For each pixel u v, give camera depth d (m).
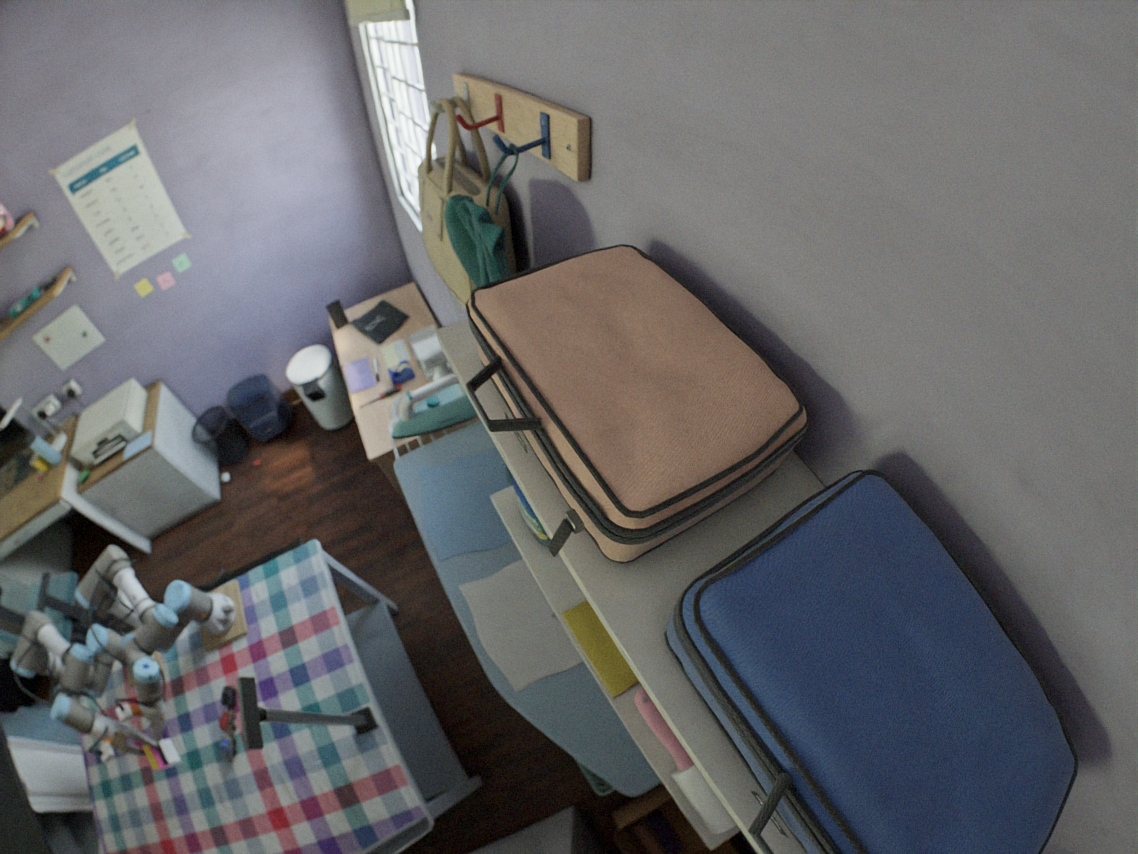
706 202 0.303
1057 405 0.137
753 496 0.320
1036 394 0.147
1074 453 0.134
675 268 0.377
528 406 0.283
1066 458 0.139
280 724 0.901
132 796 0.684
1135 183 0.068
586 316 0.315
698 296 0.333
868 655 0.174
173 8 0.733
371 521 2.054
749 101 0.219
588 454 0.255
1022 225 0.122
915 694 0.162
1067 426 0.135
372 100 1.329
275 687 0.957
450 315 1.635
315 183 1.650
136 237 1.277
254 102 1.216
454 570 1.044
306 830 0.748
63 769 0.884
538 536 0.637
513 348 0.302
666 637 0.254
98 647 0.754
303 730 0.901
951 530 0.223
